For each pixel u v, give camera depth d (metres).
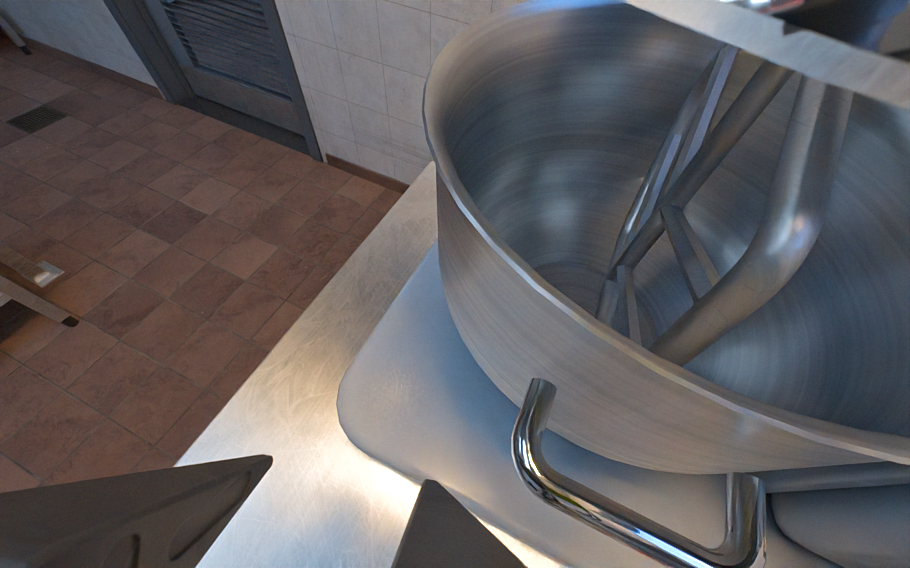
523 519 0.248
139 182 1.695
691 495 0.264
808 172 0.087
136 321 1.310
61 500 0.061
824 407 0.186
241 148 1.884
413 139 1.502
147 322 1.311
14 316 1.286
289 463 0.309
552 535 0.244
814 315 0.230
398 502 0.299
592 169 0.318
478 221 0.108
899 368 0.166
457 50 0.173
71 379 1.181
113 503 0.063
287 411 0.332
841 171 0.220
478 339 0.170
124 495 0.067
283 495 0.295
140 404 1.155
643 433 0.126
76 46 2.055
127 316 1.318
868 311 0.199
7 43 2.276
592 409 0.131
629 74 0.258
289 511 0.290
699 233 0.302
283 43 1.396
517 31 0.207
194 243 1.523
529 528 0.245
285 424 0.326
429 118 0.136
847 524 0.204
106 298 1.352
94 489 0.067
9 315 1.287
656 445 0.131
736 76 0.240
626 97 0.271
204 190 1.697
